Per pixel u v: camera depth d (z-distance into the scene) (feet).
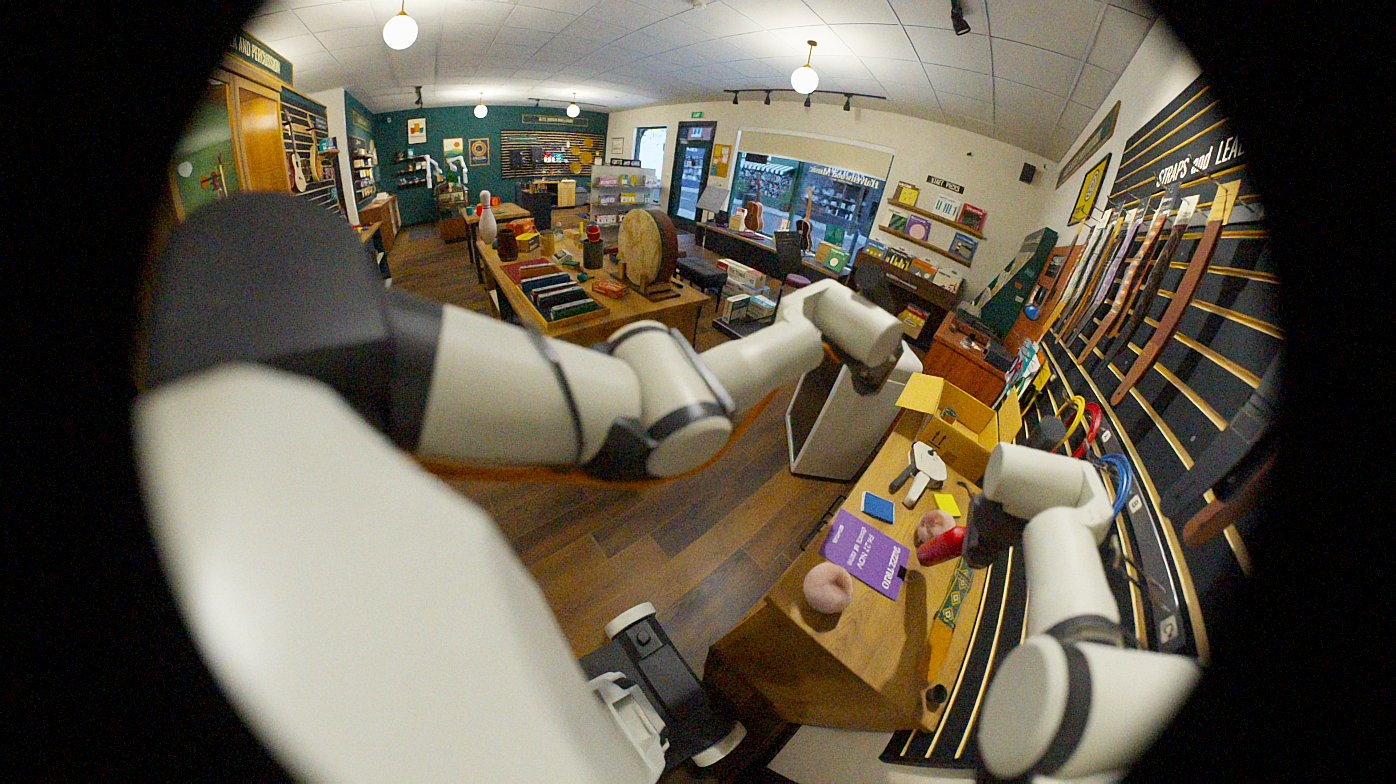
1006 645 1.042
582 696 0.229
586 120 23.577
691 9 5.531
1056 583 0.397
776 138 14.967
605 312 3.971
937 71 5.406
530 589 0.303
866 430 4.850
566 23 6.225
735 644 2.510
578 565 3.808
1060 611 0.336
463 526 0.176
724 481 5.454
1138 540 0.599
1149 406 0.909
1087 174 3.146
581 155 25.330
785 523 4.903
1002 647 1.059
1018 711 0.205
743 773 1.898
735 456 5.970
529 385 0.534
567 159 24.425
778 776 1.526
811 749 1.728
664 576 3.927
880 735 1.309
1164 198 0.688
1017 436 2.876
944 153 9.558
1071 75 2.449
